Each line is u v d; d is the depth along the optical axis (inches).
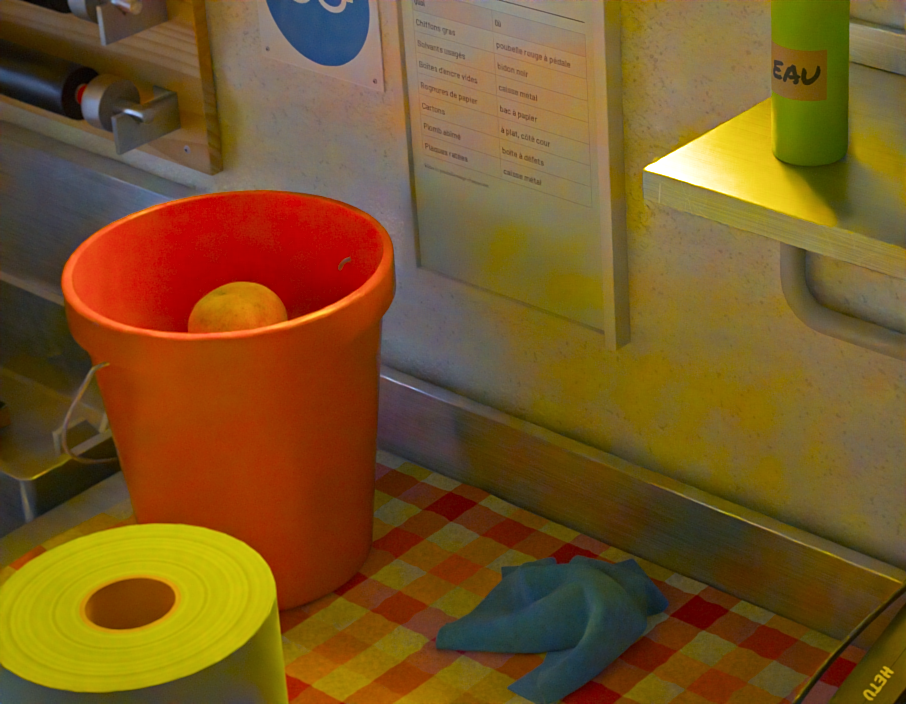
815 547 72.50
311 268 78.39
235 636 59.73
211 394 70.32
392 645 73.57
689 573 76.49
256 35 82.49
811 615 73.64
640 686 71.38
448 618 74.79
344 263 77.11
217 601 61.14
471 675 72.09
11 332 96.58
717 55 69.49
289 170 84.05
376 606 75.48
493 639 72.70
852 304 69.69
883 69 65.26
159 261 77.53
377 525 79.72
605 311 75.27
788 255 69.23
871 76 64.92
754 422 74.00
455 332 81.53
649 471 76.67
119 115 83.53
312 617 75.03
